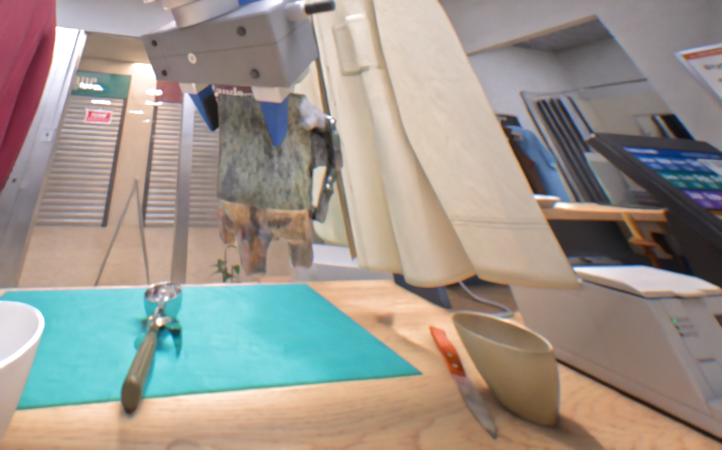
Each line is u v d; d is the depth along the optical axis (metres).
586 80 3.501
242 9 0.183
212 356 0.400
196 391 0.338
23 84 0.741
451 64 0.461
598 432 0.311
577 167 2.786
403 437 0.295
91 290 0.575
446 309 0.570
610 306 0.385
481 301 0.608
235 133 0.213
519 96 3.299
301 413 0.317
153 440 0.279
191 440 0.280
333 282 0.674
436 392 0.356
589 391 0.370
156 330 0.409
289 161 0.194
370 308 0.559
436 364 0.408
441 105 0.445
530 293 0.461
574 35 3.337
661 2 1.459
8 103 0.665
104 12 2.746
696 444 0.303
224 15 0.182
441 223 0.439
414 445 0.287
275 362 0.394
